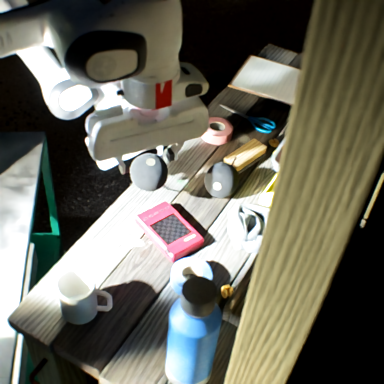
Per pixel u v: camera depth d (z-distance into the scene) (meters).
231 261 1.274
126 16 0.691
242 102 1.727
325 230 0.525
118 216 1.348
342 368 1.985
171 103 0.808
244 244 1.283
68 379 1.276
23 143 1.692
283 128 1.663
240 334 0.714
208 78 3.288
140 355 1.085
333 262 0.546
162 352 1.094
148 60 0.741
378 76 0.400
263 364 0.733
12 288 1.309
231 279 1.238
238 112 1.680
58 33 0.714
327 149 0.466
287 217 0.540
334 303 2.197
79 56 0.683
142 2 0.685
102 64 0.698
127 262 1.251
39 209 2.448
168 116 0.855
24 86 3.121
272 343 0.690
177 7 0.713
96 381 1.886
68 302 1.063
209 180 1.372
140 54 0.712
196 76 0.831
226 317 0.871
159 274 1.233
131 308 1.164
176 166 1.492
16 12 0.734
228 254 1.289
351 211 0.494
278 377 0.735
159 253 1.276
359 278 2.296
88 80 0.708
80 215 2.441
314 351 2.033
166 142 0.894
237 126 1.638
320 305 0.598
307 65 0.426
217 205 1.399
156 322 1.144
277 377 0.736
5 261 1.365
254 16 3.947
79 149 2.756
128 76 0.725
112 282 1.208
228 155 1.485
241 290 0.875
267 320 0.664
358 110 0.427
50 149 2.742
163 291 1.202
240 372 0.778
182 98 0.822
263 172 1.500
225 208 1.394
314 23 0.401
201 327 0.891
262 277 0.618
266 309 0.651
